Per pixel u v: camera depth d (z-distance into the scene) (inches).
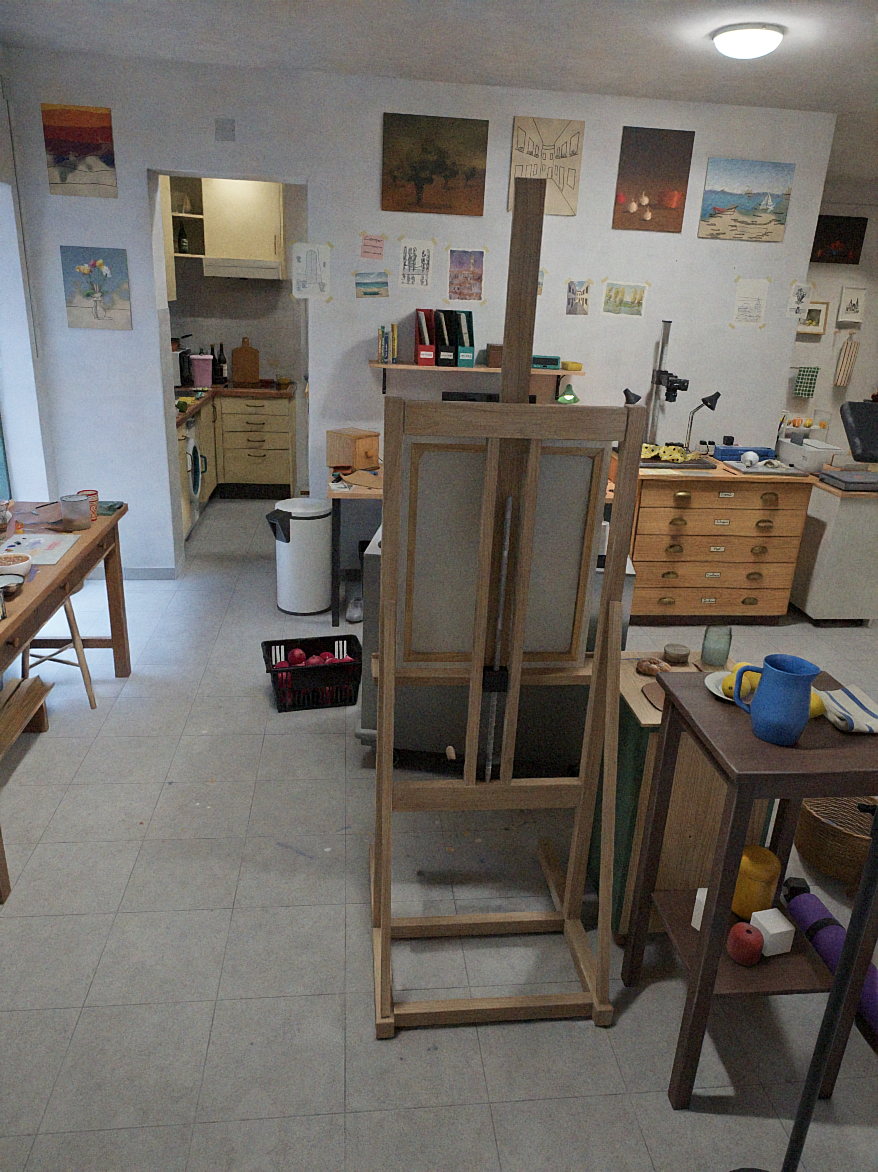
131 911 93.77
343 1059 77.24
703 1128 72.49
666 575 176.21
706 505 172.34
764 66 143.11
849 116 177.80
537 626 84.01
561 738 117.37
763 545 177.00
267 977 85.85
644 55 140.12
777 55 136.34
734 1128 72.63
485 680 81.28
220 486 266.08
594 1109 73.69
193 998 82.93
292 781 119.44
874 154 220.79
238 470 262.18
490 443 72.87
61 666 150.29
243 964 87.32
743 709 66.53
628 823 85.93
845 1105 75.22
